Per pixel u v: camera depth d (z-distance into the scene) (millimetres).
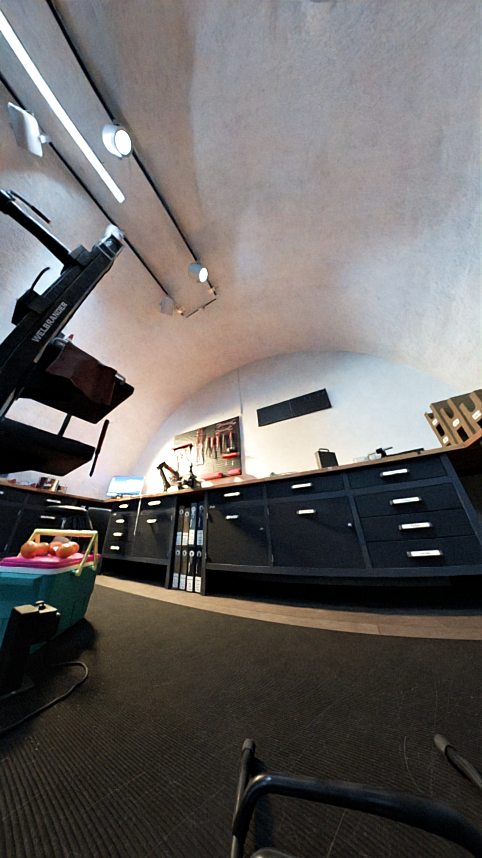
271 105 941
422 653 549
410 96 715
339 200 1211
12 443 502
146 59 900
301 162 1123
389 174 962
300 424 2285
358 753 289
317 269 1719
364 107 805
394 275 1386
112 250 1159
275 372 2827
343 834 203
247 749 294
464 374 1479
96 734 330
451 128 712
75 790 242
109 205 1526
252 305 2300
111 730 342
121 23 830
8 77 953
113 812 222
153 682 498
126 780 257
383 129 832
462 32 587
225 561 1390
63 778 254
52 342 589
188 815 221
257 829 209
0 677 405
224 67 869
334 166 1067
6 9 840
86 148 1135
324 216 1337
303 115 930
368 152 934
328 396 2255
